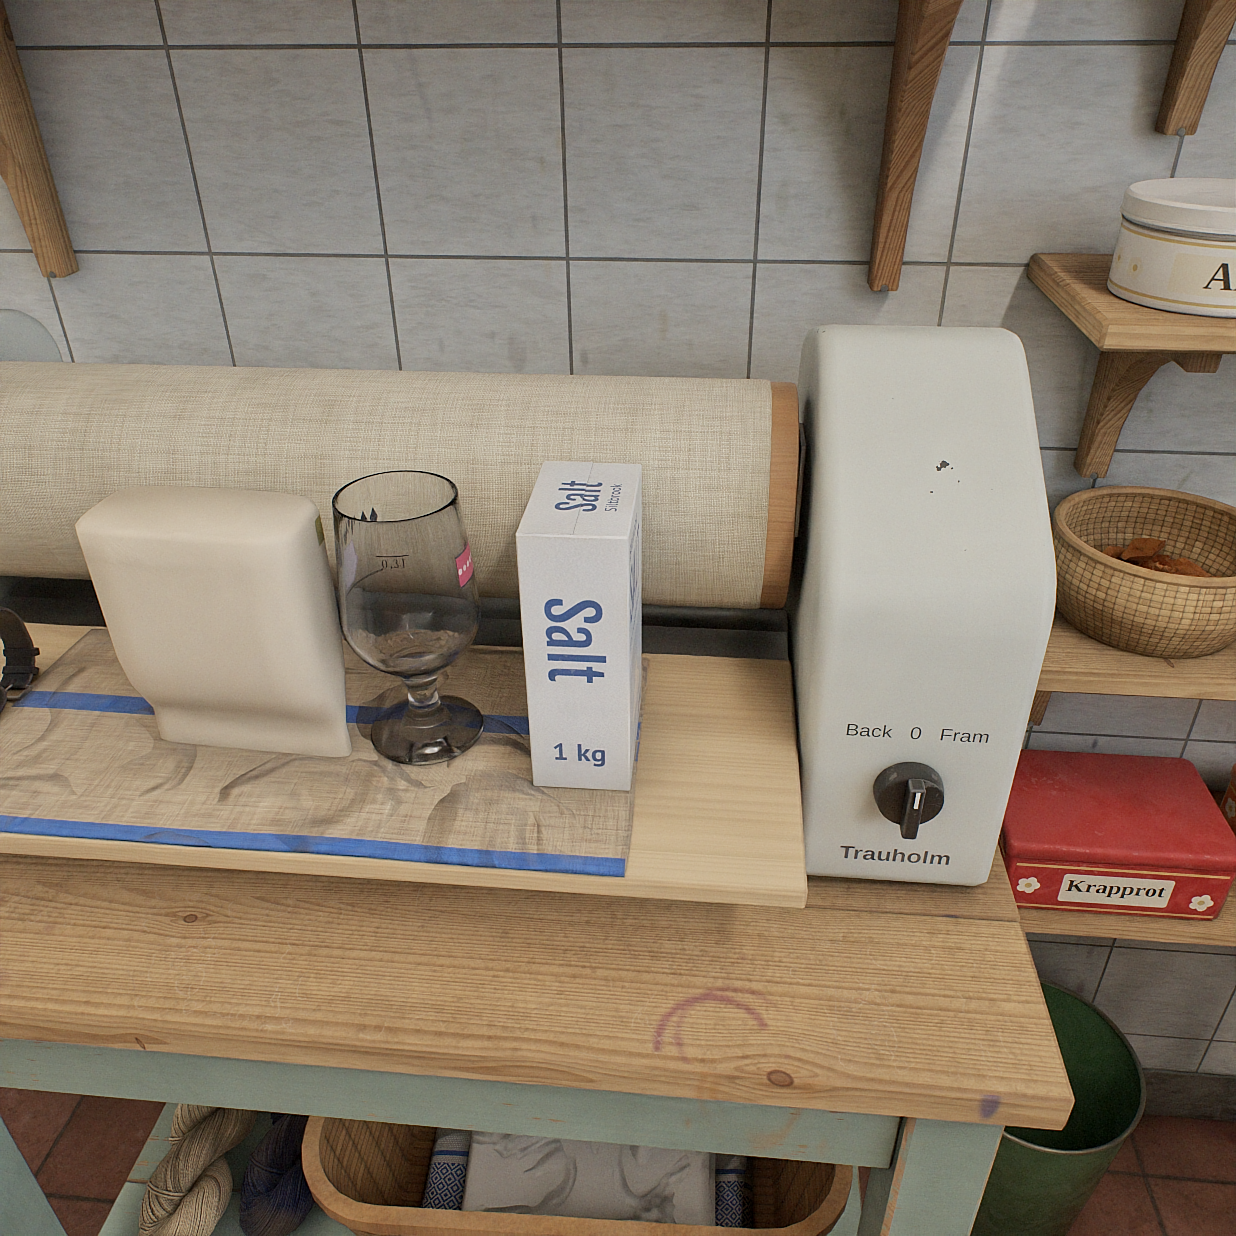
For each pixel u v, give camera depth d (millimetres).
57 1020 579
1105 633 772
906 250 788
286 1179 987
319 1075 633
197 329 879
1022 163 748
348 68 760
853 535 542
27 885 661
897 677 555
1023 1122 540
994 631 534
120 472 641
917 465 562
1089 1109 1151
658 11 720
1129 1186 1223
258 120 785
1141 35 699
